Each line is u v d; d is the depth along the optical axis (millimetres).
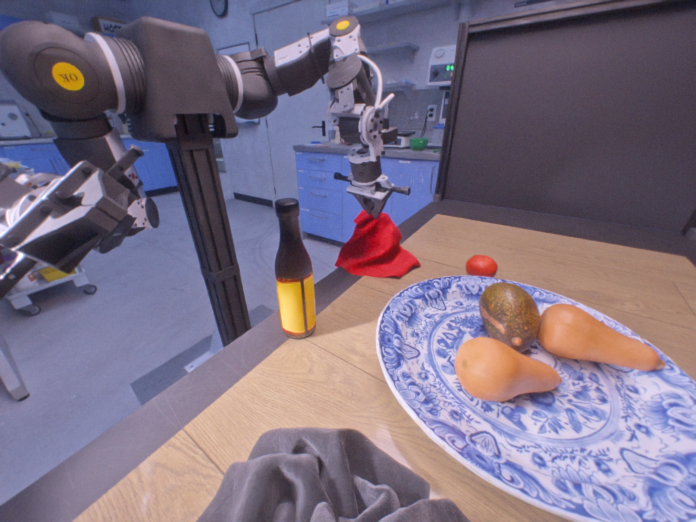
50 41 320
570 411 296
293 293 373
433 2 1861
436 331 408
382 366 322
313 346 406
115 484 256
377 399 328
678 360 374
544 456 257
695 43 642
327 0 2334
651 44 678
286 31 2679
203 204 552
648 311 467
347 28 505
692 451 244
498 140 931
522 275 576
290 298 377
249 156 3679
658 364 311
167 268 2291
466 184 1040
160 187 4417
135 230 439
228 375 363
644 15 668
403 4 1839
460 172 1036
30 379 1324
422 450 278
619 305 482
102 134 406
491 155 959
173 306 1825
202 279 2126
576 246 698
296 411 316
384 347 352
